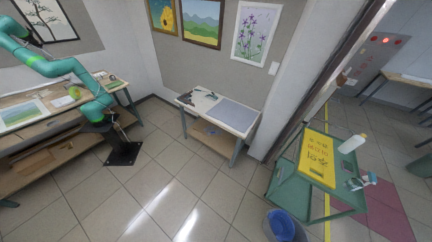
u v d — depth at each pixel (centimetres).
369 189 174.3
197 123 213.1
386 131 264.4
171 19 154.8
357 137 108.0
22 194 143.3
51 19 140.2
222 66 151.4
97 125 136.8
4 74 132.1
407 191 175.9
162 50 195.1
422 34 259.6
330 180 97.7
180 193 155.0
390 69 306.5
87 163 173.7
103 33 181.3
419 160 190.3
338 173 104.7
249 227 136.0
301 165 105.3
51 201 140.5
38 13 132.3
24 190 146.2
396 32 275.0
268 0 97.6
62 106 130.4
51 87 153.2
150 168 174.6
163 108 268.9
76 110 141.6
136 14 186.2
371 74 313.4
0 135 107.5
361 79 327.6
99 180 159.3
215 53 147.3
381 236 138.1
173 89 235.8
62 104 132.2
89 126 137.7
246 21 112.3
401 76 287.2
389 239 136.7
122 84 169.1
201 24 136.9
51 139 170.0
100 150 189.0
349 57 83.9
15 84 139.9
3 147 111.2
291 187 157.4
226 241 126.8
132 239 123.3
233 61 140.3
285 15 96.8
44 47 144.7
